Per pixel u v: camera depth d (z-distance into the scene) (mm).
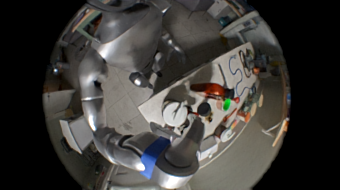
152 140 88
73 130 341
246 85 447
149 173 58
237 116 434
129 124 1239
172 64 1221
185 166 55
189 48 1222
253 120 353
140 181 409
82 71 87
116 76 1111
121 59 152
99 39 87
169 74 1234
